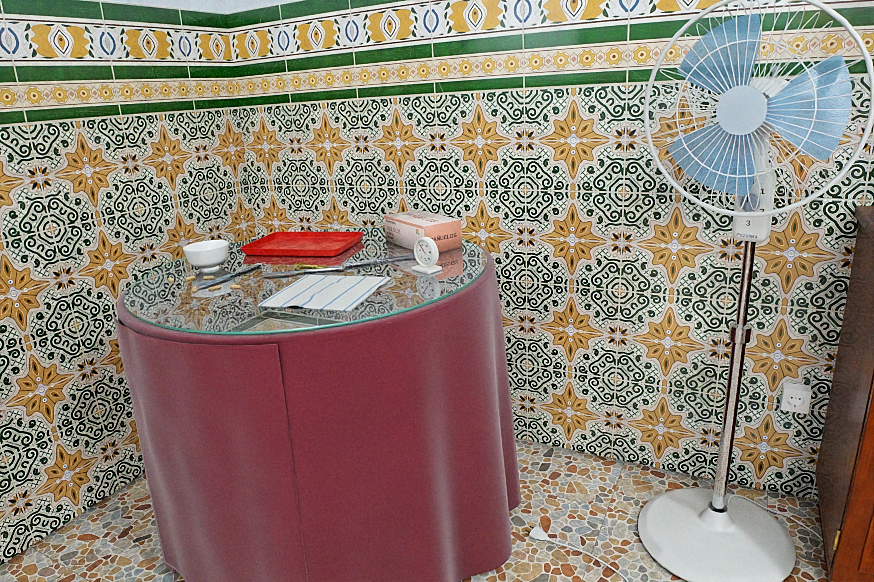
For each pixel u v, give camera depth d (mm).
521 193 1738
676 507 1562
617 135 1564
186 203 1975
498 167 1747
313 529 1148
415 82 1787
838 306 1437
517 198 1749
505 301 1871
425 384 1166
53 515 1649
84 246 1669
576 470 1816
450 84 1737
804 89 1336
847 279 1410
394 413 1141
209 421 1108
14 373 1524
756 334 1549
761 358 1561
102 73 1662
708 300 1582
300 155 2073
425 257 1371
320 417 1098
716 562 1372
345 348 1079
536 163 1690
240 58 2068
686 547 1425
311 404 1087
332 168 2026
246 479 1135
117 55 1697
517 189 1740
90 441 1738
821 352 1486
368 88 1868
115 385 1799
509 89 1661
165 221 1908
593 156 1610
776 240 1460
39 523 1614
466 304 1231
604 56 1518
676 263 1592
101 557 1548
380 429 1143
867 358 1142
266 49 2004
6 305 1492
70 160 1607
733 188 1471
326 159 2026
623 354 1741
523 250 1790
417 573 1237
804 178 1390
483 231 1833
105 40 1658
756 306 1529
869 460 1115
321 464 1121
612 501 1666
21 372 1541
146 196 1835
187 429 1139
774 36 1331
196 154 1991
